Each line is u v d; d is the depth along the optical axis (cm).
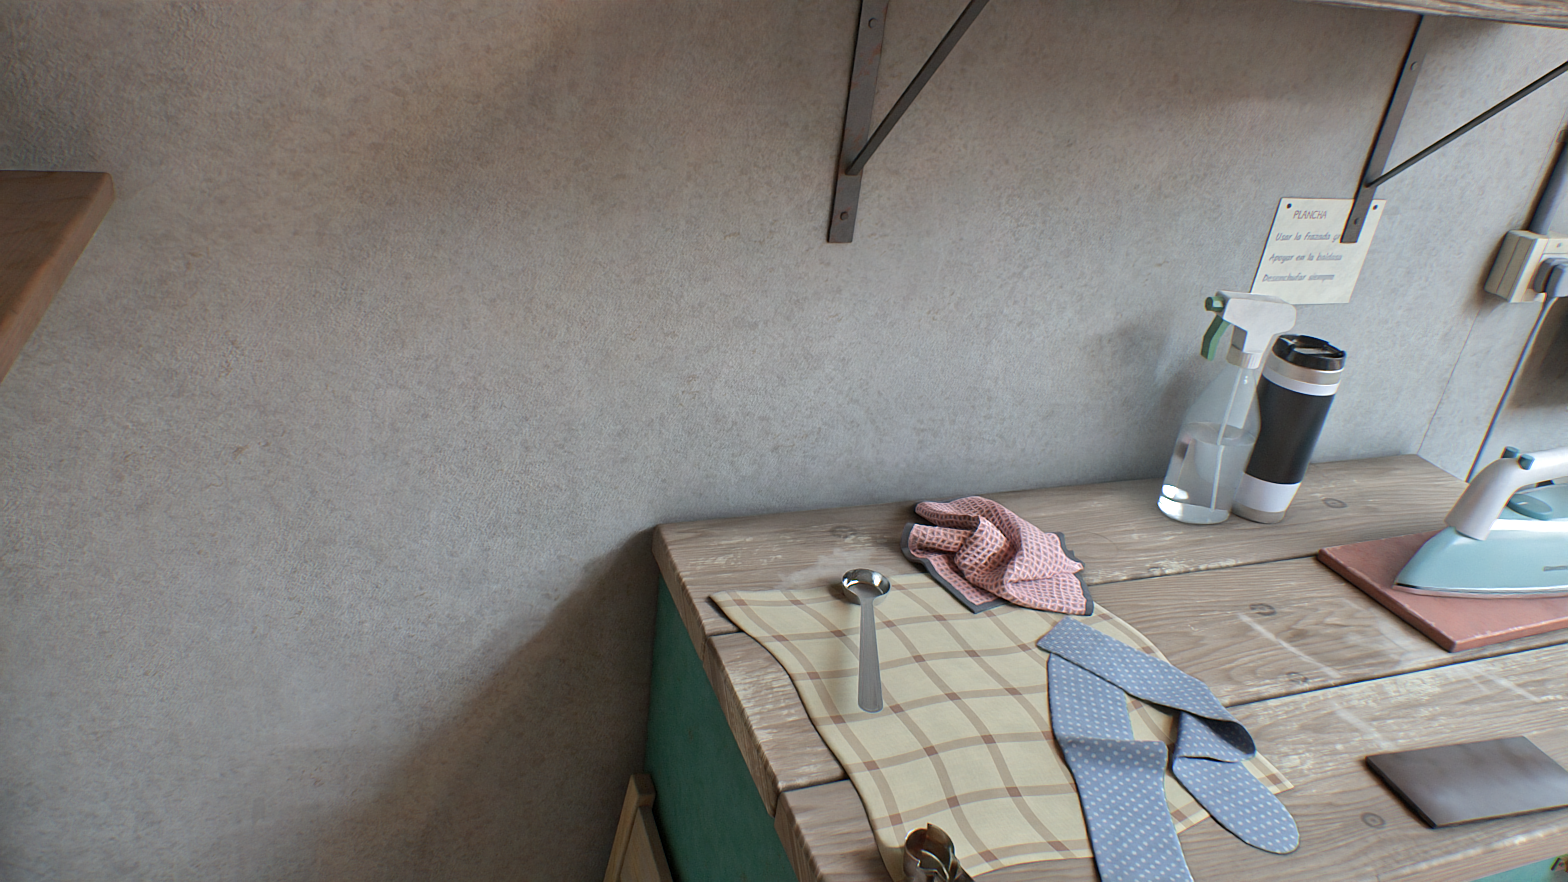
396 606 100.1
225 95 76.2
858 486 112.3
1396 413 136.5
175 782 100.6
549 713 112.2
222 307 82.7
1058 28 95.9
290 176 80.1
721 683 85.9
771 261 96.9
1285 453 113.4
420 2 77.7
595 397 97.1
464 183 84.6
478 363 91.8
